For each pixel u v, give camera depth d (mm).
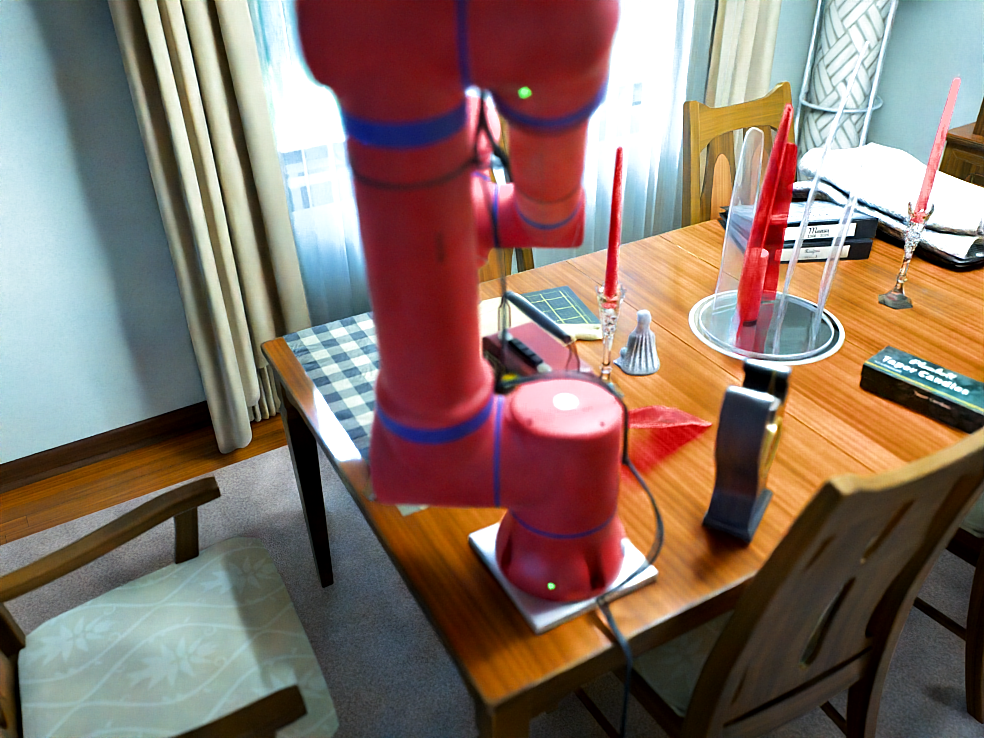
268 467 2664
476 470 1132
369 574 2282
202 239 2261
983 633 1811
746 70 3073
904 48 3615
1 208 2271
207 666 1458
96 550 1551
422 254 902
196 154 2221
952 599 2182
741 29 3014
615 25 760
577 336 1847
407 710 1936
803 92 3320
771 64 3060
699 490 1445
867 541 1174
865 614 1427
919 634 2092
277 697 1249
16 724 1415
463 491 1148
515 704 1156
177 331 2684
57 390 2573
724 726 1403
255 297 2507
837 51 3148
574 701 1948
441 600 1253
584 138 1001
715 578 1280
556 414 1128
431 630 2122
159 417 2781
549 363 1436
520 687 1127
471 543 1343
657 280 2091
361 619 2156
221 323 2395
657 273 2123
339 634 2118
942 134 1759
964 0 3354
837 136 3290
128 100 2309
